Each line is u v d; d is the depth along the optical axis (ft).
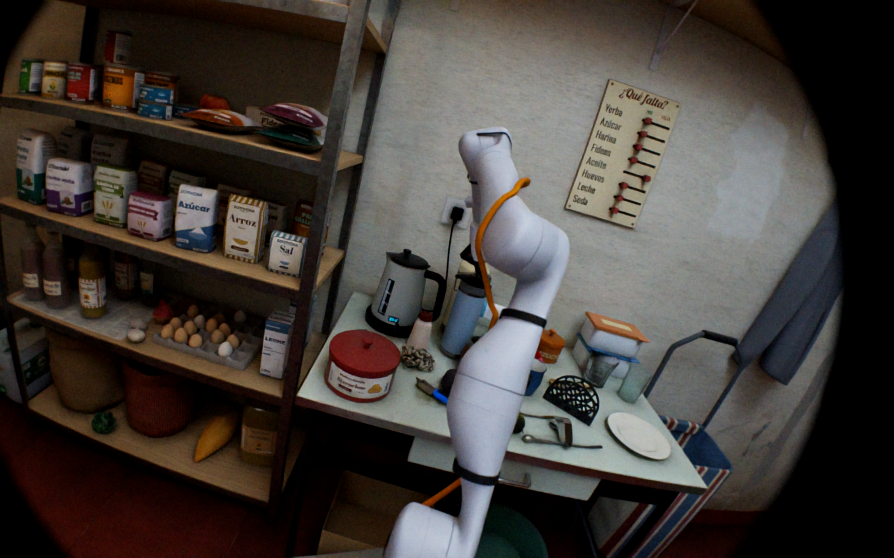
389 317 3.668
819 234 3.417
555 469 2.642
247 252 3.332
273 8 2.473
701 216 3.811
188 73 3.874
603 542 4.123
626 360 3.885
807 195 3.577
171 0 2.906
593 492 2.822
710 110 3.473
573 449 2.771
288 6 2.462
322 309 4.607
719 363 4.319
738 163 3.594
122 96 2.936
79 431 4.060
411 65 3.660
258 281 3.144
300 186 4.153
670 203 3.809
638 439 3.012
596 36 3.397
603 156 3.703
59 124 4.186
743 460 4.754
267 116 3.624
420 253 4.259
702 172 3.671
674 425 4.132
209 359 3.698
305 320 3.213
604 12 3.319
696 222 3.837
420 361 3.262
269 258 3.278
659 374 4.043
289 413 3.551
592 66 3.488
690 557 4.597
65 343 3.860
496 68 3.592
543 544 4.191
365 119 3.840
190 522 3.832
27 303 3.643
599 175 3.765
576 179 3.802
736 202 3.719
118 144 3.702
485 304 3.616
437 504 4.877
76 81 2.900
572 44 3.446
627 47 3.394
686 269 4.007
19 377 3.904
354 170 4.014
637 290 4.142
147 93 2.855
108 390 4.306
